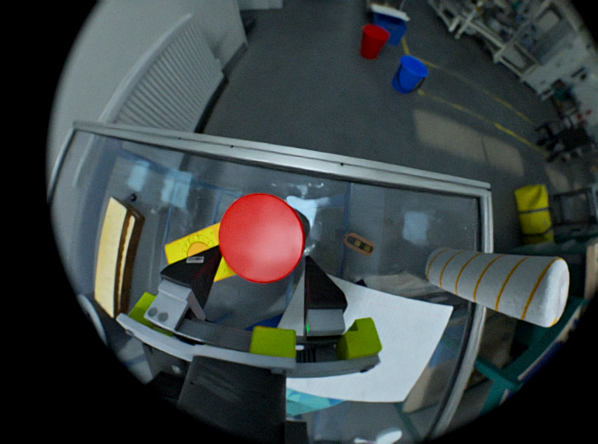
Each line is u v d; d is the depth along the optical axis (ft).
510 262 0.320
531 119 6.379
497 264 0.357
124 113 1.232
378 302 0.615
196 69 2.478
